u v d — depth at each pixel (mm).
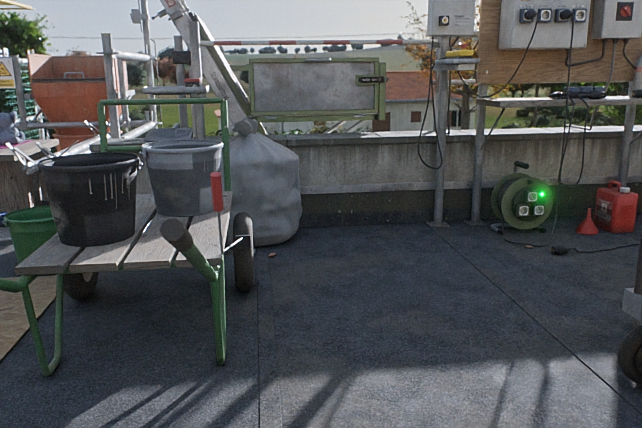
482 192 3277
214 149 1993
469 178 3252
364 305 2130
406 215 3259
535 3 2776
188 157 1941
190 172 1962
